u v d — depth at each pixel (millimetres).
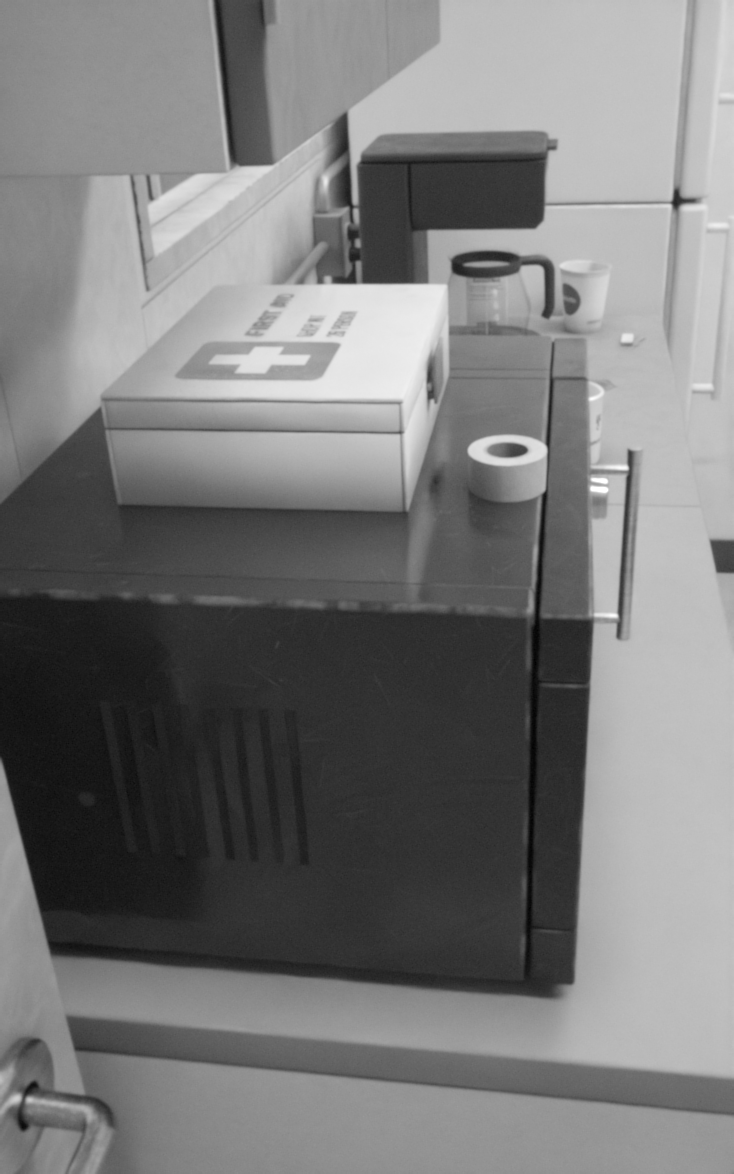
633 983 751
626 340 1928
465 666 628
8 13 457
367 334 796
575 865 684
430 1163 767
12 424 922
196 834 716
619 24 1881
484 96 1963
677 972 758
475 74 1949
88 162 480
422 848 695
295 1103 758
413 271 1706
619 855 856
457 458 789
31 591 648
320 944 747
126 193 1153
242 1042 736
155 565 668
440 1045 715
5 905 569
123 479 734
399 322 818
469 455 730
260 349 774
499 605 612
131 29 453
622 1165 740
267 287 919
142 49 456
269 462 713
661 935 786
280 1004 747
